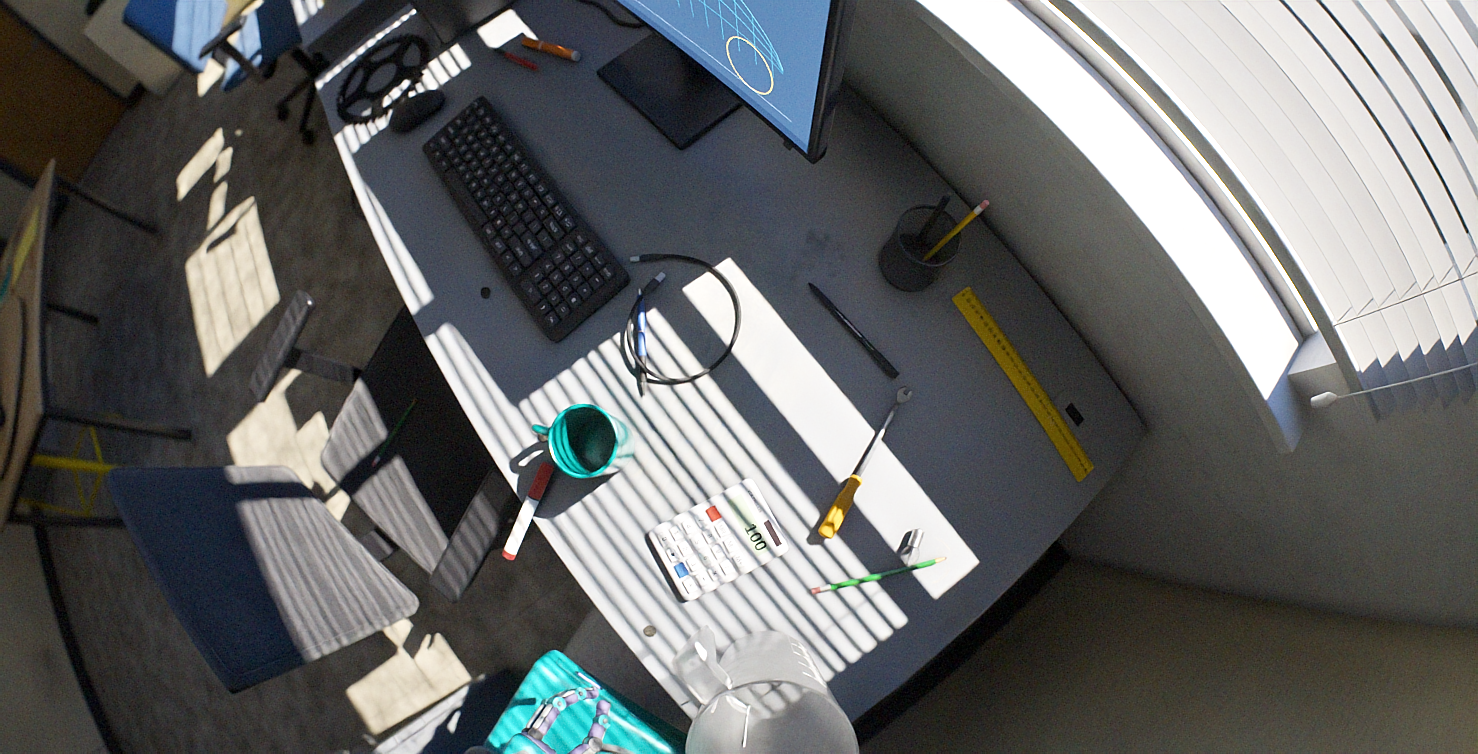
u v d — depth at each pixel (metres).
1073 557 1.194
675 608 0.611
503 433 0.657
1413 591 0.275
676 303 0.693
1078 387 0.668
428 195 0.734
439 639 1.257
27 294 0.706
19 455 0.589
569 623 1.279
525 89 0.773
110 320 1.475
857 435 0.657
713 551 0.610
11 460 0.583
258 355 1.435
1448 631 0.213
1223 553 0.629
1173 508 0.706
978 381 0.671
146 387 1.405
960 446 0.653
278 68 1.738
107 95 1.581
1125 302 0.578
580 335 0.684
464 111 0.740
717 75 0.618
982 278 0.701
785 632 0.605
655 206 0.723
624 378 0.672
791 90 0.519
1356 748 0.239
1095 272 0.597
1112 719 0.645
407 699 1.208
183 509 0.491
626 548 0.627
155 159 1.674
